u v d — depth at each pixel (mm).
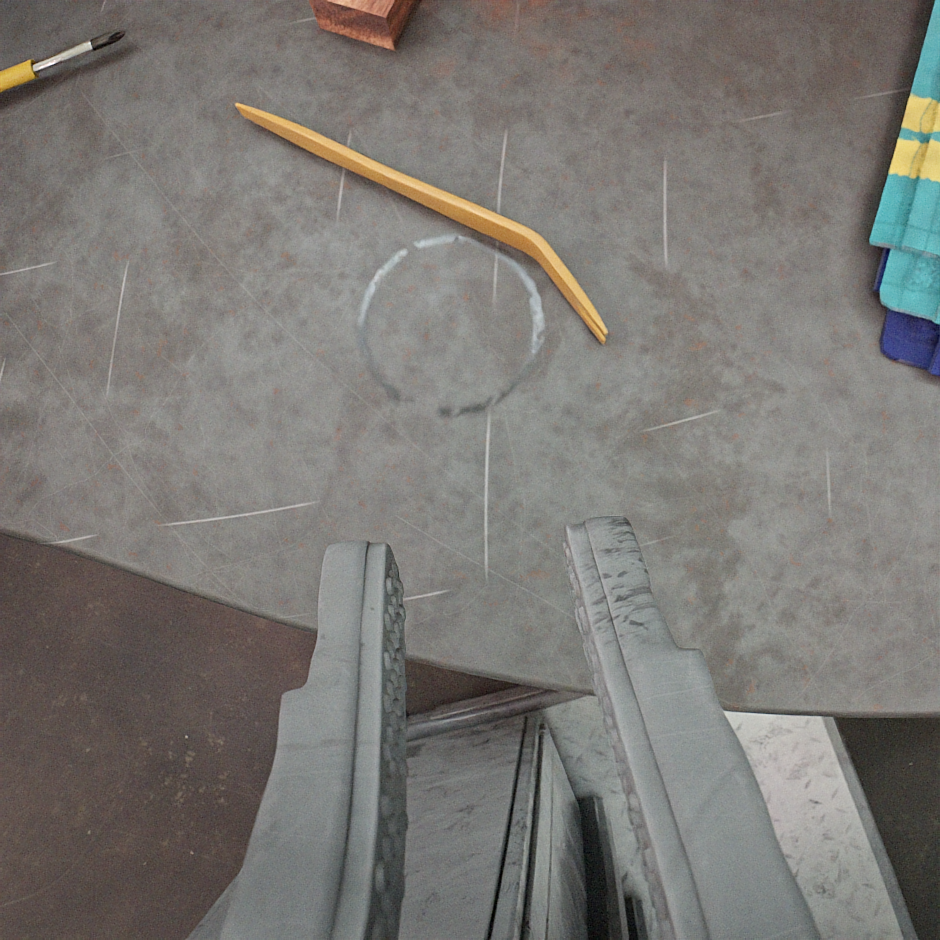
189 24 327
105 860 788
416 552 258
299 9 339
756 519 281
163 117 308
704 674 96
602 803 752
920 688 260
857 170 347
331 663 93
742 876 66
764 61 363
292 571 246
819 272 325
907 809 949
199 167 302
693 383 300
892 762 980
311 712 84
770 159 343
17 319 261
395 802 80
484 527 266
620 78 348
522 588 259
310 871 64
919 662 265
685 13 367
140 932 770
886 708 256
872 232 322
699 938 61
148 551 237
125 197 291
